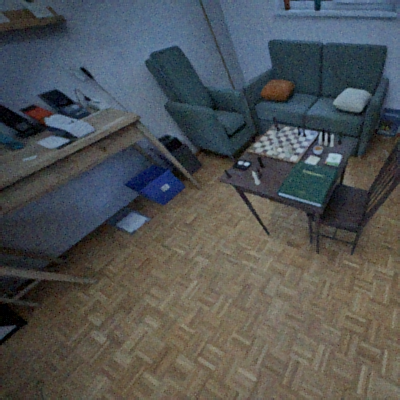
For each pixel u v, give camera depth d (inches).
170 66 55.33
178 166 59.18
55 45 41.32
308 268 50.05
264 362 38.21
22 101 39.89
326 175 29.76
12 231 44.26
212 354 39.29
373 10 58.66
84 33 44.38
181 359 38.99
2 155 35.38
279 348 39.56
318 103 73.66
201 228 59.15
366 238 55.07
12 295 47.29
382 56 60.44
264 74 76.51
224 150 70.64
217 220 60.89
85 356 39.77
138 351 40.02
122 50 51.14
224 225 59.59
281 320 42.74
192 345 40.37
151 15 54.22
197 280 49.02
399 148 27.23
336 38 66.26
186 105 59.97
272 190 29.59
